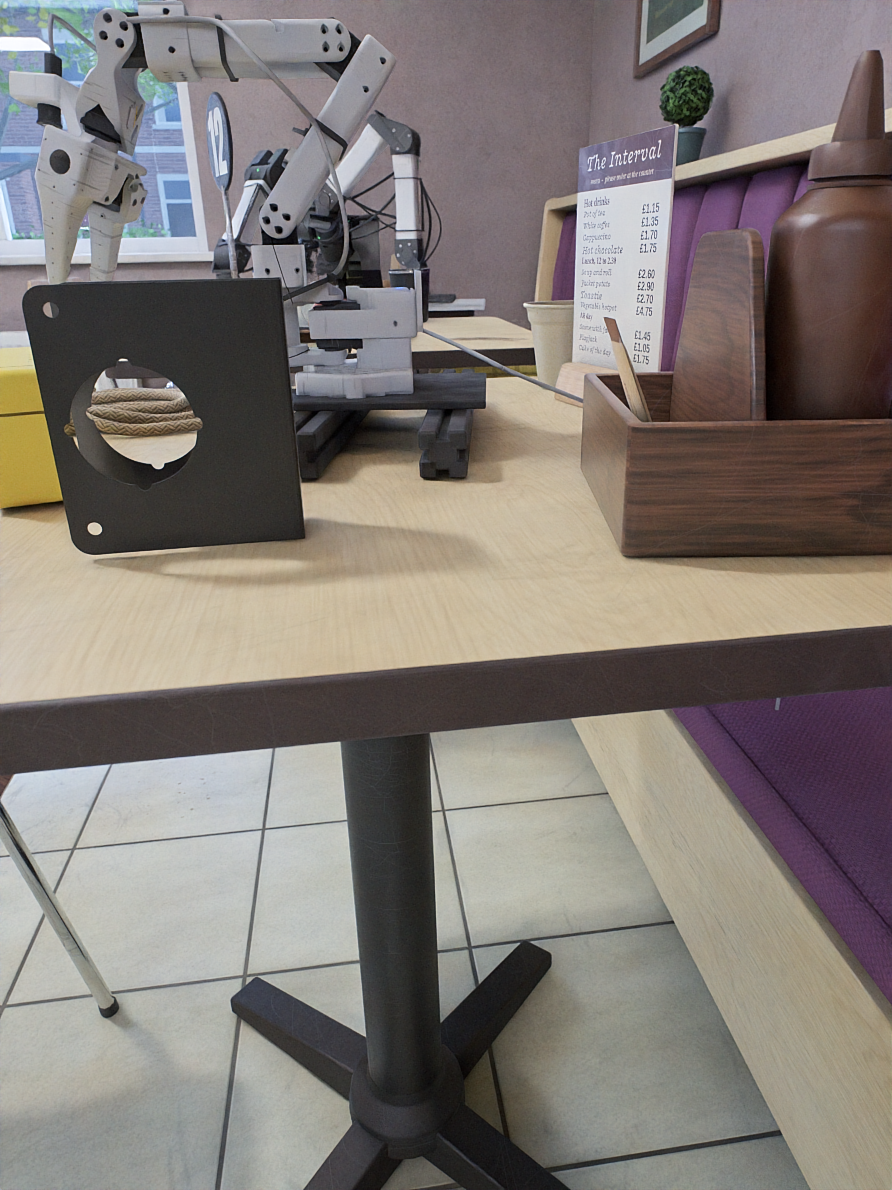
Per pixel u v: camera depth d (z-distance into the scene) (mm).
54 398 358
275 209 564
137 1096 915
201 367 364
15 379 437
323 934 1130
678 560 371
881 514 362
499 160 2944
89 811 1393
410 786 675
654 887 1202
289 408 379
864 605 320
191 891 1212
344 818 1364
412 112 2848
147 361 359
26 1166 847
